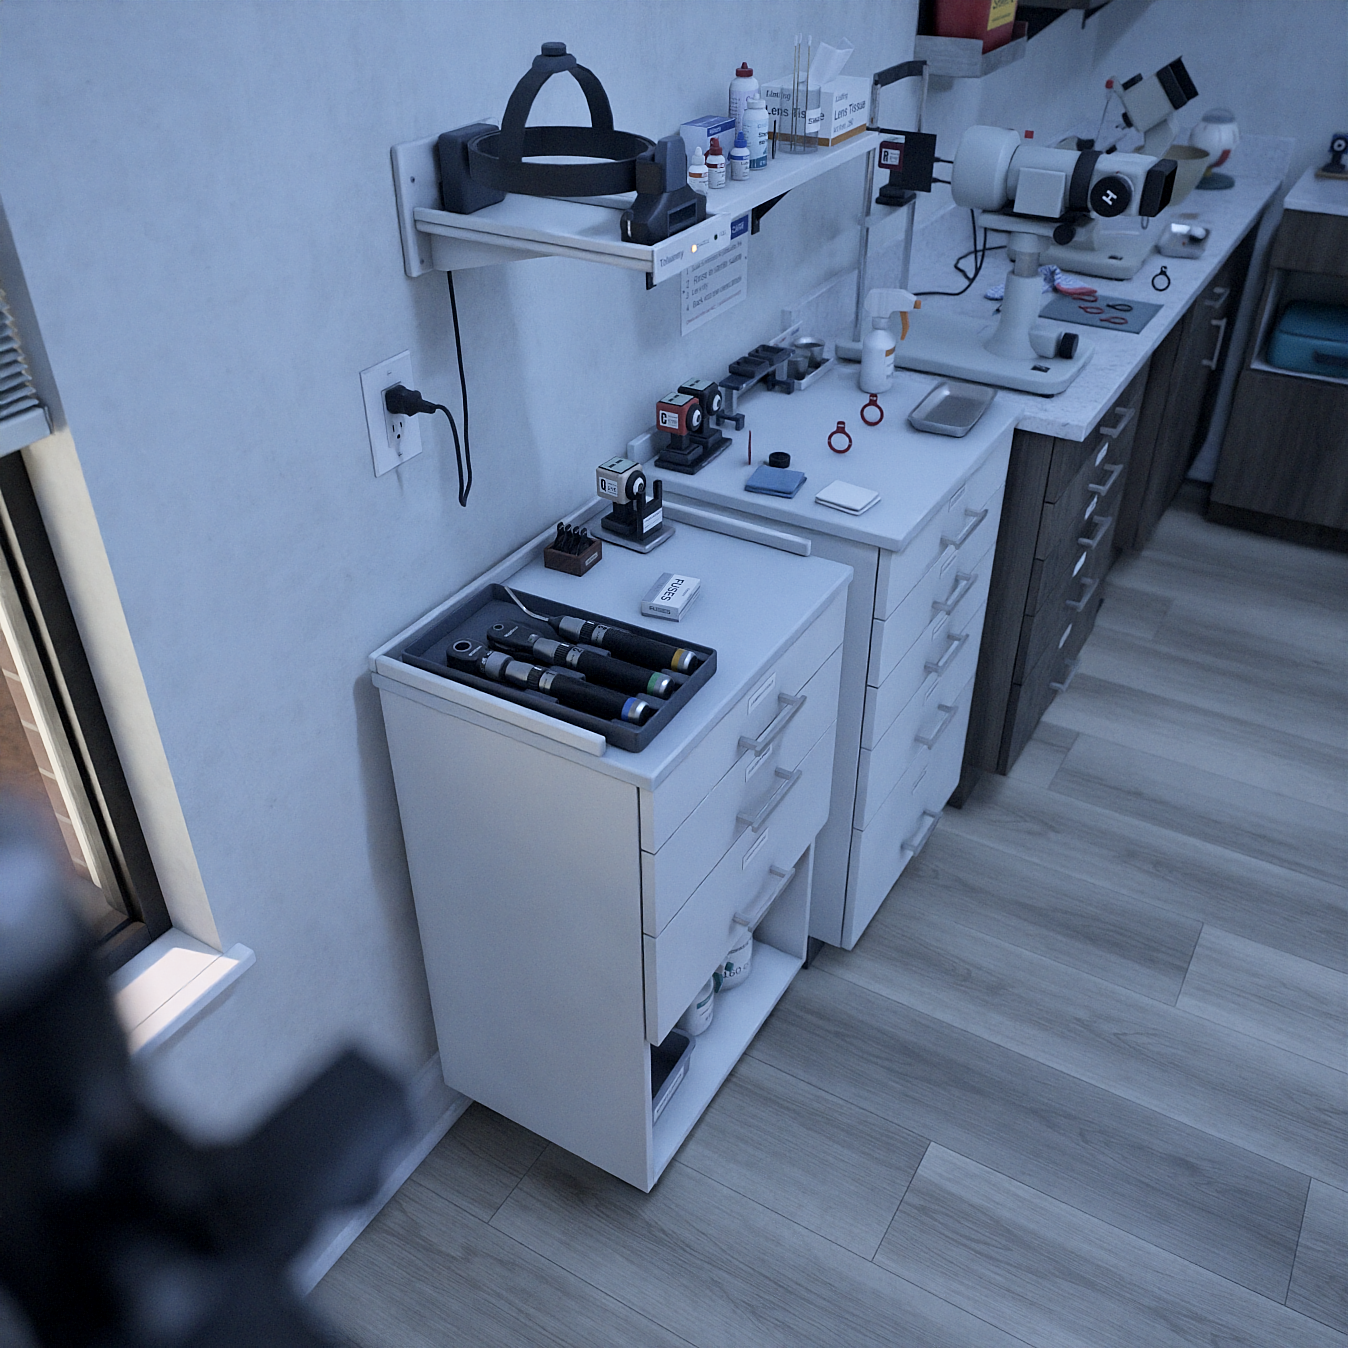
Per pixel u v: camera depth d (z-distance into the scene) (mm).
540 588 1642
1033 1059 2078
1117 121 3481
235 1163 227
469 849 1574
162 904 1458
